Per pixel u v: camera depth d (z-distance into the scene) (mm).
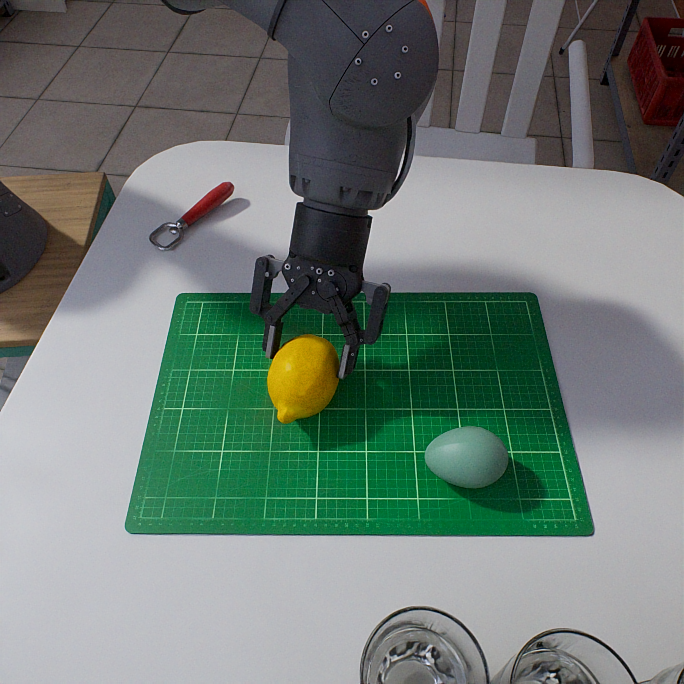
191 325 695
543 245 769
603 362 661
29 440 613
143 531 552
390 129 486
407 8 426
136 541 550
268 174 860
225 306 711
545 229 786
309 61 430
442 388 640
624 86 2077
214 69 2361
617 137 2067
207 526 554
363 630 503
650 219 795
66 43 2495
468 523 553
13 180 1039
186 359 666
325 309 574
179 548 546
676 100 1860
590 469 586
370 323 564
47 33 2547
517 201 819
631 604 513
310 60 429
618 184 838
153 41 2496
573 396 635
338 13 412
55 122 2162
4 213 867
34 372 662
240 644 498
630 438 605
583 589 520
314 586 525
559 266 747
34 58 2427
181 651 496
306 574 531
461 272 743
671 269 741
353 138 485
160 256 766
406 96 448
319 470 586
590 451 598
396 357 664
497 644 496
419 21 431
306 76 466
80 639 502
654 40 2080
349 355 584
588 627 502
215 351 672
